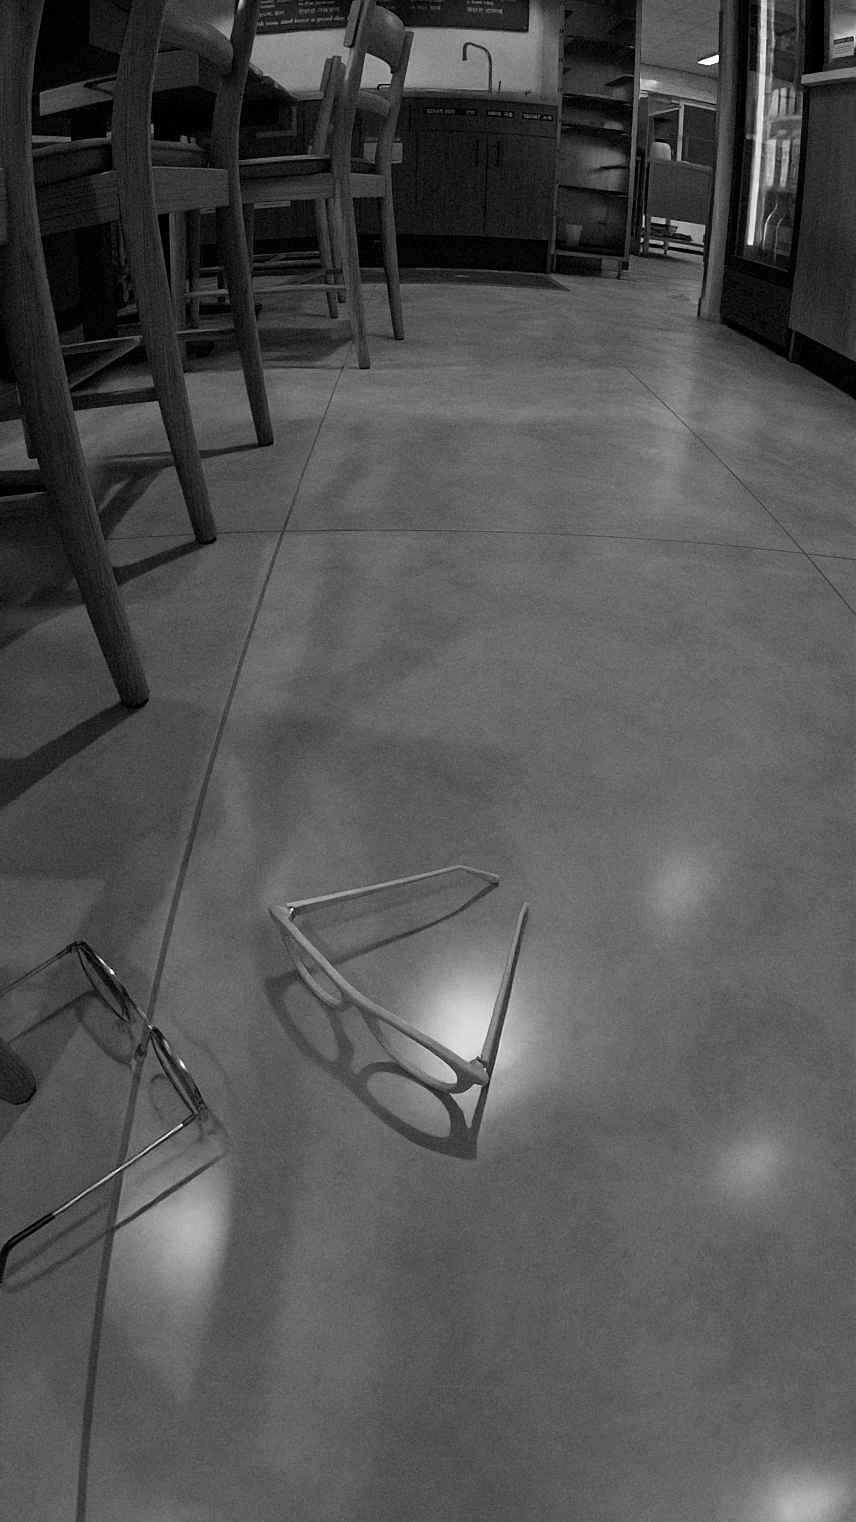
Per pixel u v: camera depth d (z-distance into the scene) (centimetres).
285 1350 26.2
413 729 58.0
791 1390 23.5
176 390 70.1
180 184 65.9
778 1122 34.5
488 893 46.5
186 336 96.8
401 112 266.9
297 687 61.7
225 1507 20.0
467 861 48.4
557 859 48.6
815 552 85.8
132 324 211.8
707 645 68.0
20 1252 28.1
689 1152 33.7
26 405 43.6
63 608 71.7
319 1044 38.5
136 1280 28.0
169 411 71.2
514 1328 27.3
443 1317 27.8
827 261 155.2
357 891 42.0
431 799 52.5
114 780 53.2
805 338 184.0
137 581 75.5
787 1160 32.8
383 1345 26.7
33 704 59.8
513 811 51.7
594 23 264.7
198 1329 26.6
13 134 32.0
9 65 28.5
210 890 46.1
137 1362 24.9
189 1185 32.1
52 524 87.9
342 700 60.5
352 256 129.2
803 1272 28.1
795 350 187.6
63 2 53.9
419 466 100.0
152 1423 22.7
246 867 47.6
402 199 295.5
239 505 89.8
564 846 49.4
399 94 130.9
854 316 149.1
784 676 64.8
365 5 93.8
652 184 469.5
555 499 92.4
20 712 59.0
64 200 55.5
